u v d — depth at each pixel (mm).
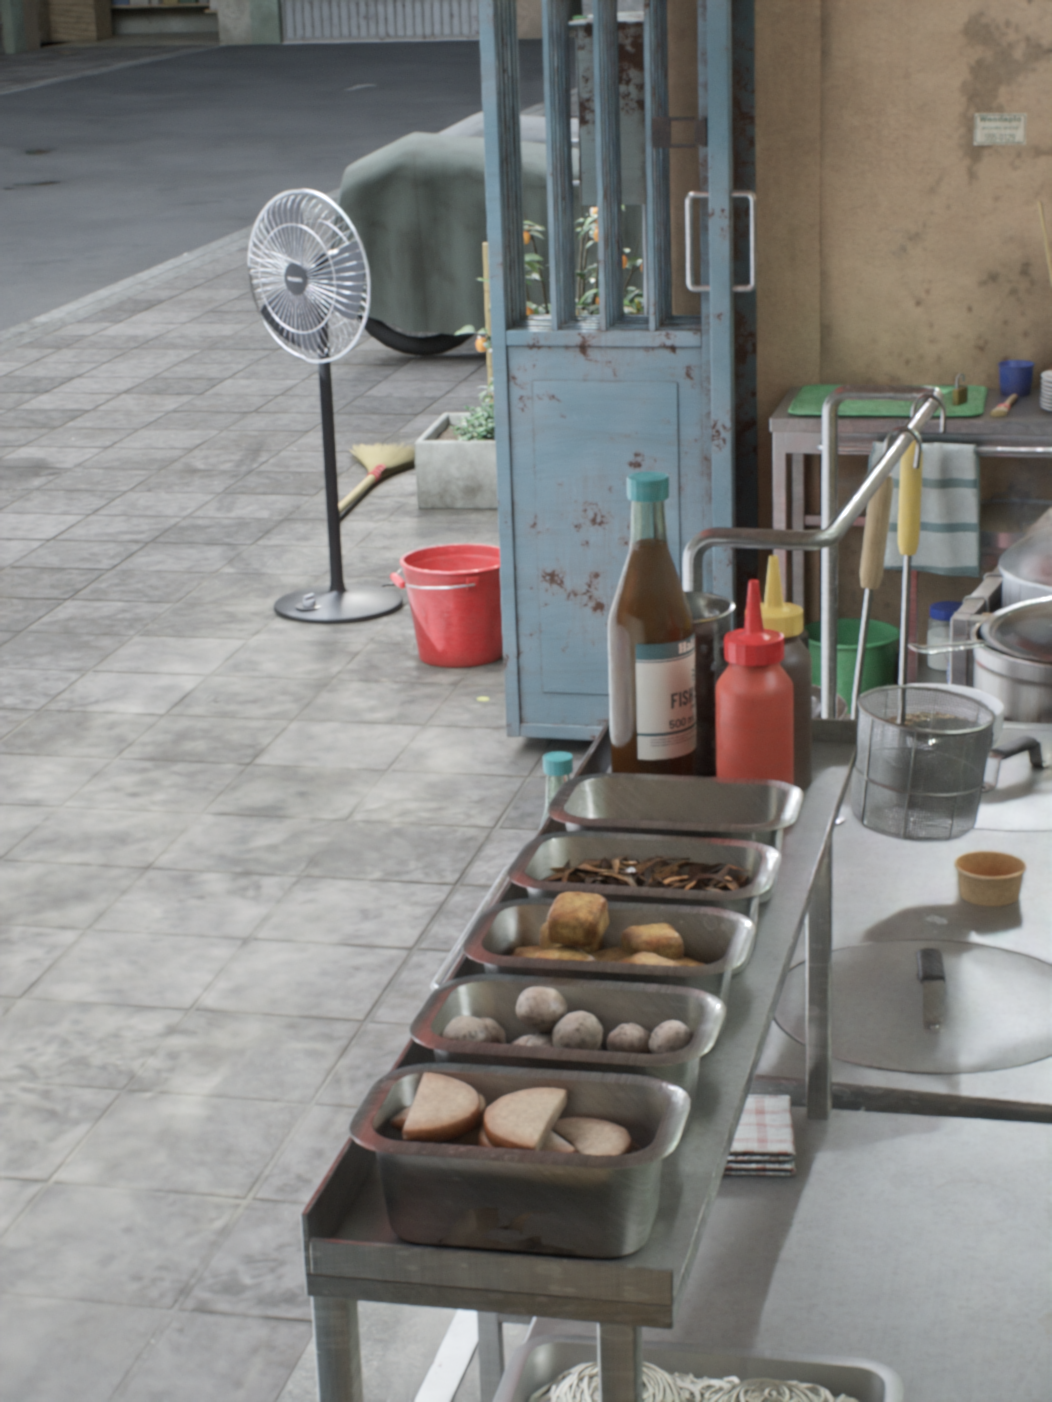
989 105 5089
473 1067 1440
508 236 5216
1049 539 3707
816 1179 2135
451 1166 1358
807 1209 2088
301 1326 3351
